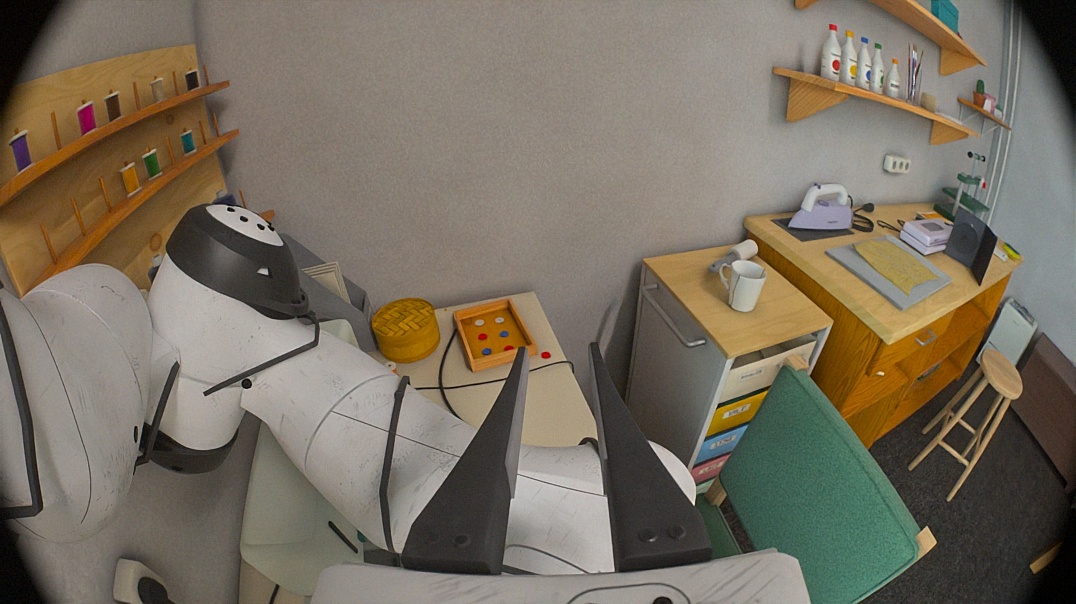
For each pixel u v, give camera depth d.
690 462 1.077
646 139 0.997
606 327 1.332
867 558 0.420
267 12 0.591
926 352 1.050
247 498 0.354
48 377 0.067
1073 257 0.900
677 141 1.019
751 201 1.194
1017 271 1.431
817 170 1.188
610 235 1.138
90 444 0.085
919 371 1.095
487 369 0.914
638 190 1.078
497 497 0.115
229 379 0.235
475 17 0.735
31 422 0.051
